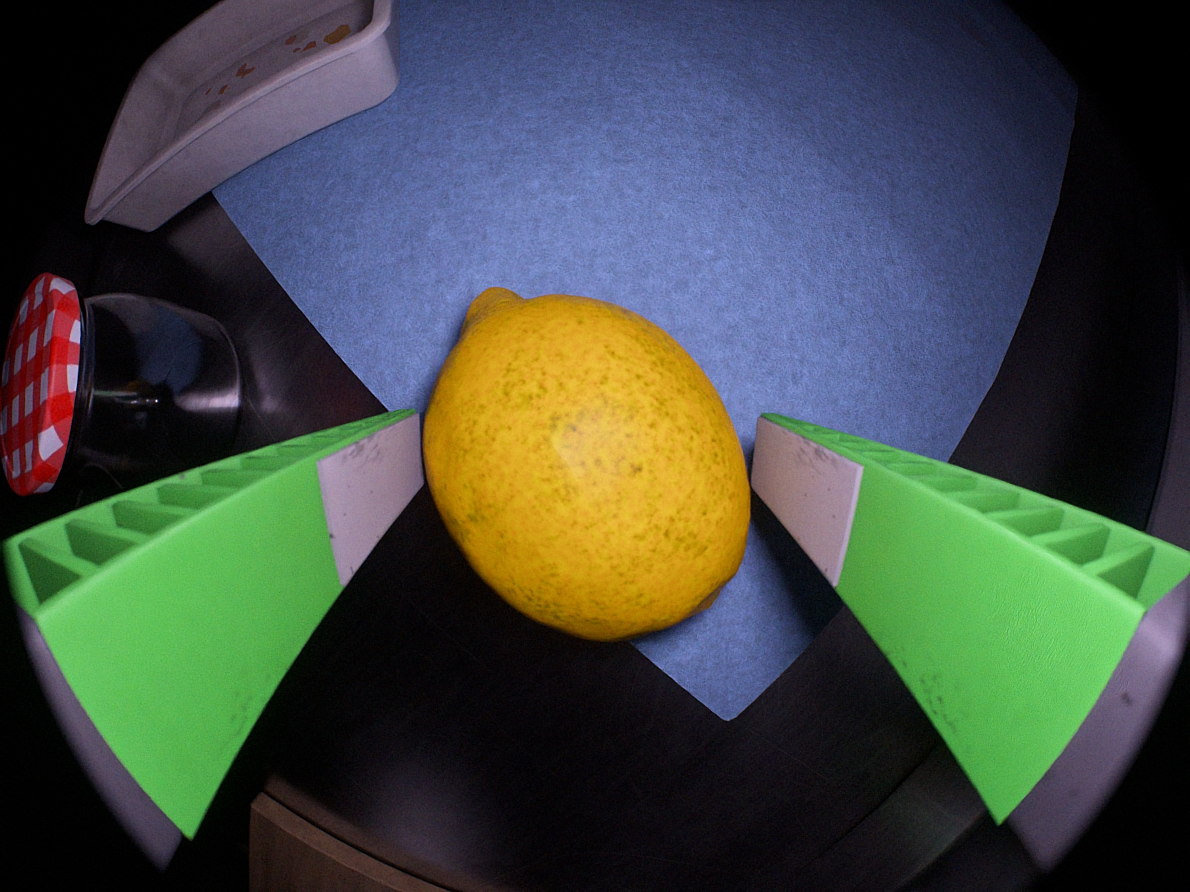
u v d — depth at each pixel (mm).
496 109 149
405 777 156
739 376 158
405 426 97
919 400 164
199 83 128
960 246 166
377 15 96
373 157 146
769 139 157
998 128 168
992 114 167
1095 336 181
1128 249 189
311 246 146
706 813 165
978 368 165
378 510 82
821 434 86
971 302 166
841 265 160
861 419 162
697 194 156
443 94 148
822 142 158
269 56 134
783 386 159
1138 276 182
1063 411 177
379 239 148
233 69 131
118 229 136
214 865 145
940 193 165
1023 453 174
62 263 100
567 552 85
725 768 165
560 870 162
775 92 157
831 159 158
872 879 132
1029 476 175
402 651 155
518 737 159
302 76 102
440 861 157
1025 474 174
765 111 155
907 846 134
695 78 153
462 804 158
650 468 86
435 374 151
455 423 90
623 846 163
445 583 156
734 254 157
